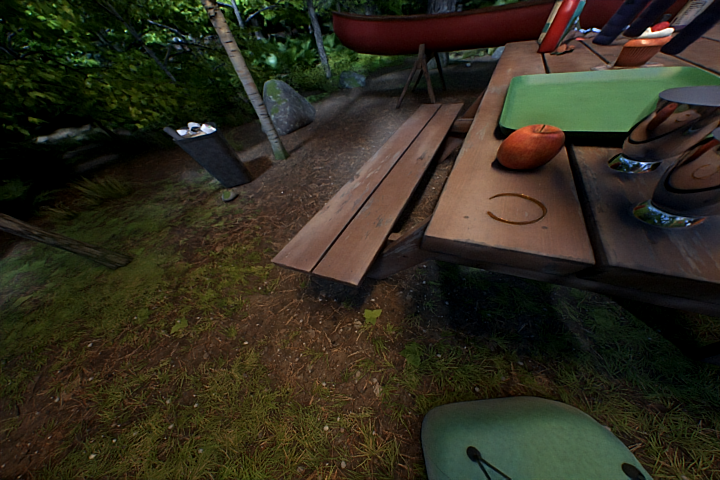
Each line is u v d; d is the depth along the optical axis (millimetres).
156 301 1026
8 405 773
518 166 256
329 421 638
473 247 202
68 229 1585
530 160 243
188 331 895
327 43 6507
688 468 503
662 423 557
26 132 1459
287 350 796
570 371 656
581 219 201
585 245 181
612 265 166
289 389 708
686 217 174
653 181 227
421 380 682
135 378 787
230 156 1533
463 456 447
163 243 1335
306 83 4177
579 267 177
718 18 134
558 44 798
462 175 277
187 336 881
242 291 1008
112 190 1843
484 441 458
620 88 431
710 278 150
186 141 1339
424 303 865
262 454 603
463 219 220
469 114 1271
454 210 231
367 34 2346
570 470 417
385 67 5160
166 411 704
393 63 5260
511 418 496
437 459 460
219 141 1424
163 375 782
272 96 2345
